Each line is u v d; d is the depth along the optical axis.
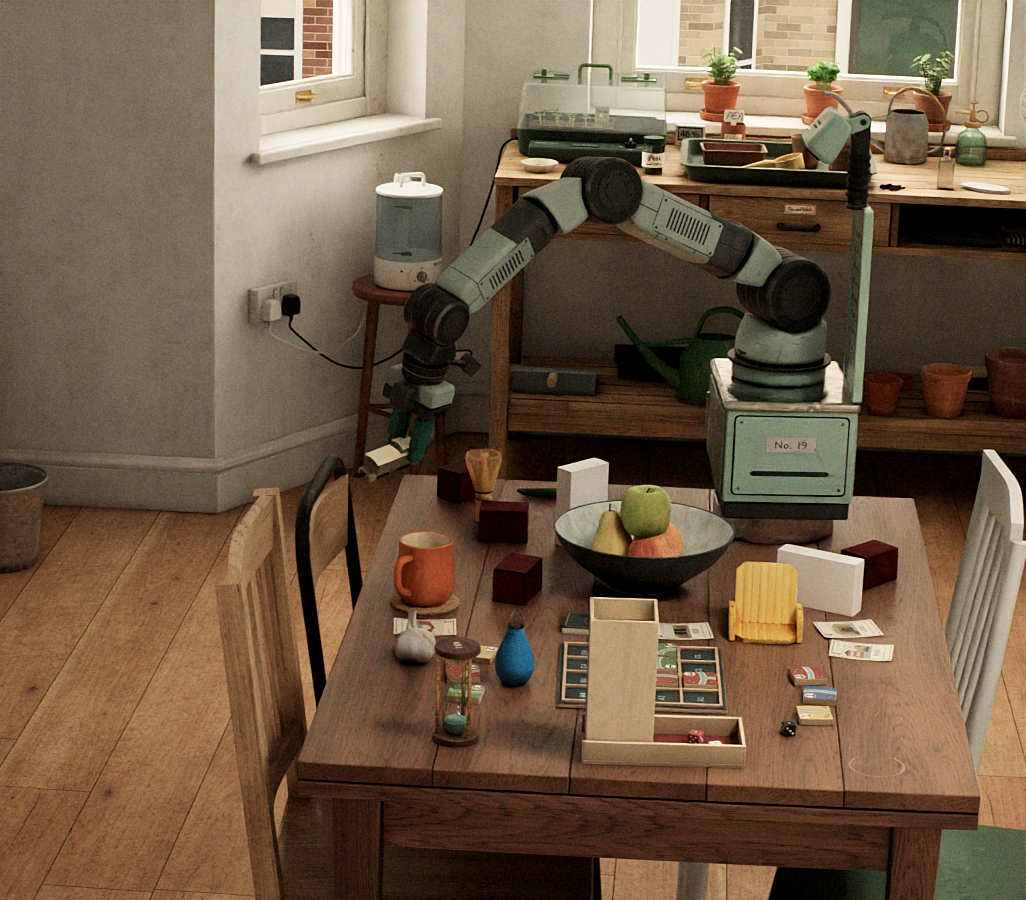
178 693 5.437
